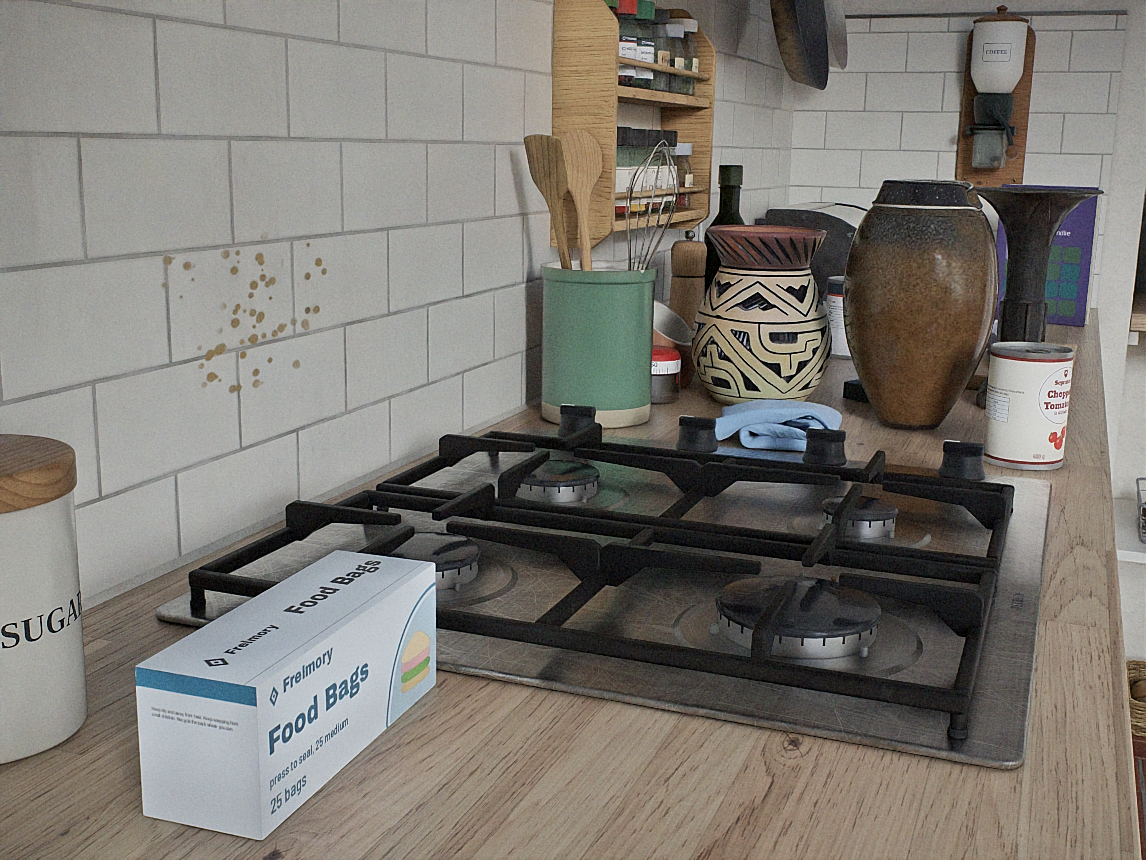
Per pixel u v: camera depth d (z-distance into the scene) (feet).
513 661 2.388
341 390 3.560
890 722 2.163
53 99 2.470
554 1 4.674
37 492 1.959
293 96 3.212
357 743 2.050
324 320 3.445
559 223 4.301
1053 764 2.068
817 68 7.266
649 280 4.410
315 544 3.055
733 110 7.190
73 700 2.089
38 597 1.992
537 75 4.610
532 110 4.598
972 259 4.242
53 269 2.512
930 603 2.430
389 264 3.743
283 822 1.848
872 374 4.438
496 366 4.517
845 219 7.609
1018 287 4.804
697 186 5.856
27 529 1.960
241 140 3.032
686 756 2.072
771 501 3.502
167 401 2.871
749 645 2.439
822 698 2.253
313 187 3.335
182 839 1.799
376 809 1.889
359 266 3.587
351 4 3.421
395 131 3.702
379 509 3.320
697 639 2.489
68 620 2.059
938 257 4.219
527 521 3.088
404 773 1.998
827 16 8.058
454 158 4.065
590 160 4.701
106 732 2.116
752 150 7.688
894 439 4.372
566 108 4.736
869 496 3.571
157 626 2.578
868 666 2.375
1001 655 2.460
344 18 3.396
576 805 1.912
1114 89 7.931
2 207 2.379
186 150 2.850
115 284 2.679
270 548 2.842
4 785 1.938
